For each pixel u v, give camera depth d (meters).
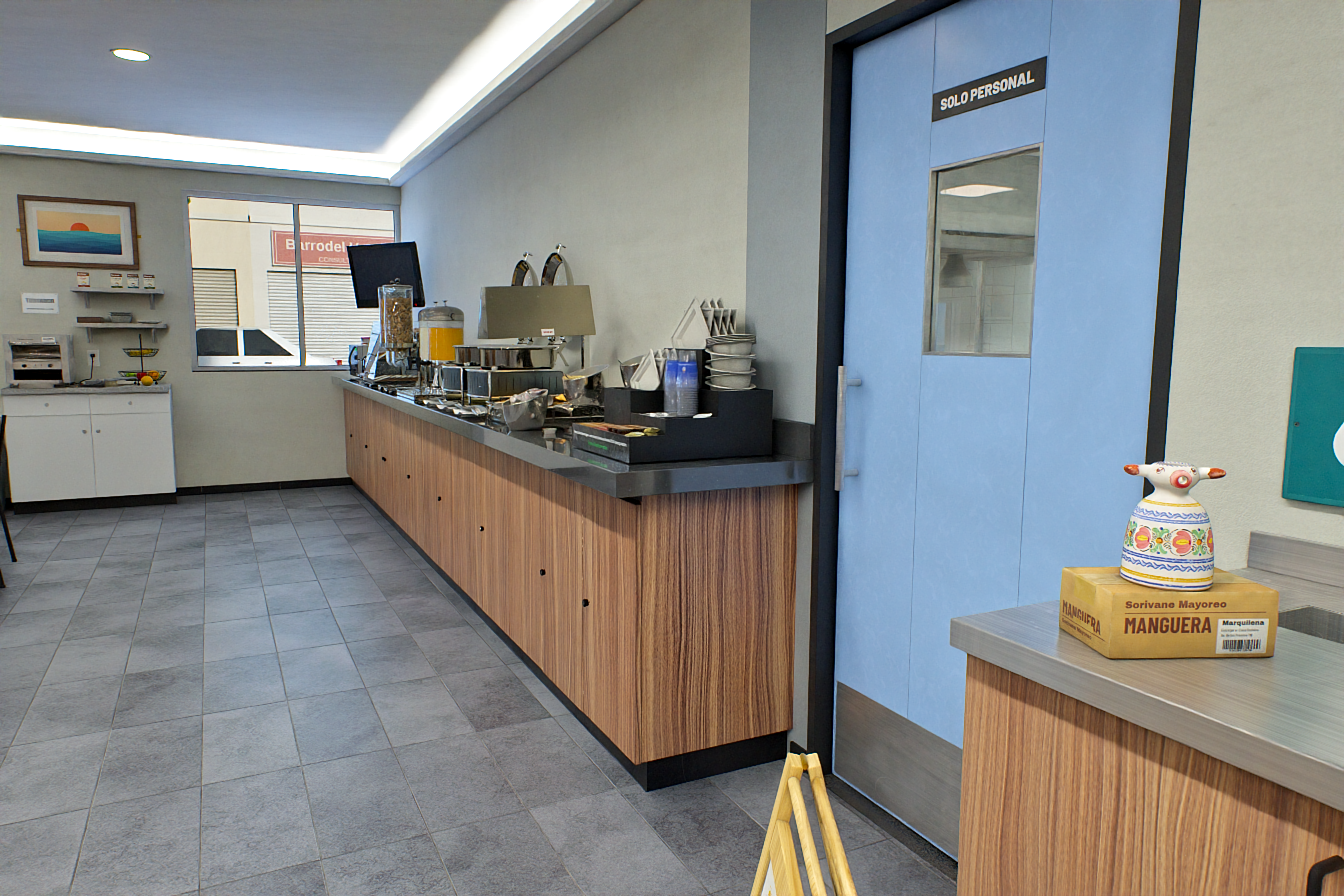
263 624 4.082
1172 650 1.066
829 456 2.579
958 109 2.118
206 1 4.068
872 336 2.433
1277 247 1.459
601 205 3.898
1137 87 1.719
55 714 3.120
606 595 2.665
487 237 5.488
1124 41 1.739
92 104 5.929
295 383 7.587
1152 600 1.056
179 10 4.186
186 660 3.632
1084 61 1.817
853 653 2.576
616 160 3.734
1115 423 1.793
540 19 4.242
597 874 2.202
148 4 4.117
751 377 2.876
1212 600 1.061
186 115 6.188
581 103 4.041
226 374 7.349
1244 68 1.492
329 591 4.608
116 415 6.664
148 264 7.025
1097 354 1.821
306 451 7.685
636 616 2.486
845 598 2.596
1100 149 1.794
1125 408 1.772
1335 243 1.385
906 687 2.382
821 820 1.097
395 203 7.784
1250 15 1.480
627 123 3.620
